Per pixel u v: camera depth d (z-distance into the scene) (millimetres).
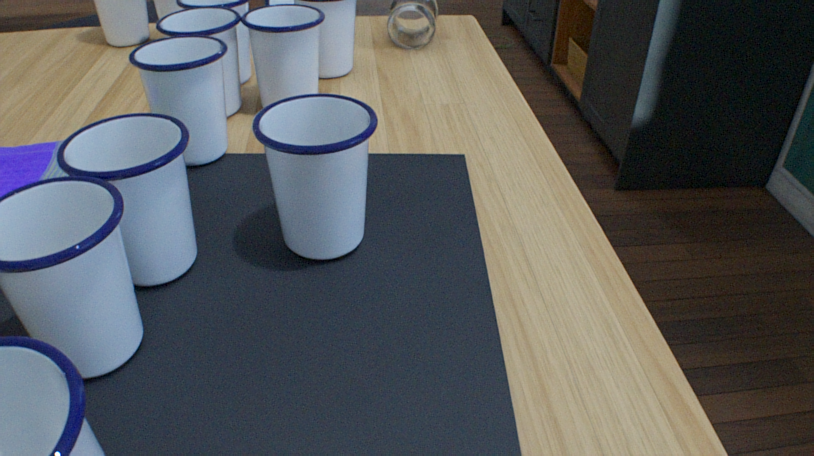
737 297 1688
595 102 2271
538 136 605
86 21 2158
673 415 336
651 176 2106
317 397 340
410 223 476
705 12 1763
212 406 333
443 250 450
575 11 2640
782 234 1940
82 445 222
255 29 562
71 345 320
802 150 1977
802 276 1766
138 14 782
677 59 1848
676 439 323
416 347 372
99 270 307
